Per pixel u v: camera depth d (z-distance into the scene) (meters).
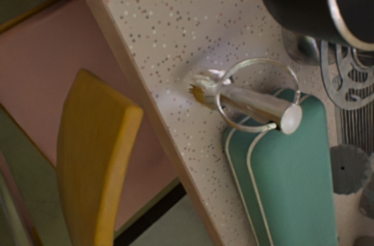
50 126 0.490
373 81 0.300
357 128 0.454
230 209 0.333
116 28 0.206
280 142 0.254
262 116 0.195
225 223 0.336
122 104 0.163
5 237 0.980
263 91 0.305
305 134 0.265
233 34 0.261
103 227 0.170
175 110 0.251
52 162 0.517
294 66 0.320
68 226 0.257
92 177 0.181
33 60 0.448
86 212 0.186
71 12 0.457
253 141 0.255
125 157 0.164
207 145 0.284
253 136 0.259
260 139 0.255
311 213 0.318
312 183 0.299
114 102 0.172
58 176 0.273
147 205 1.274
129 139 0.162
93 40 0.487
